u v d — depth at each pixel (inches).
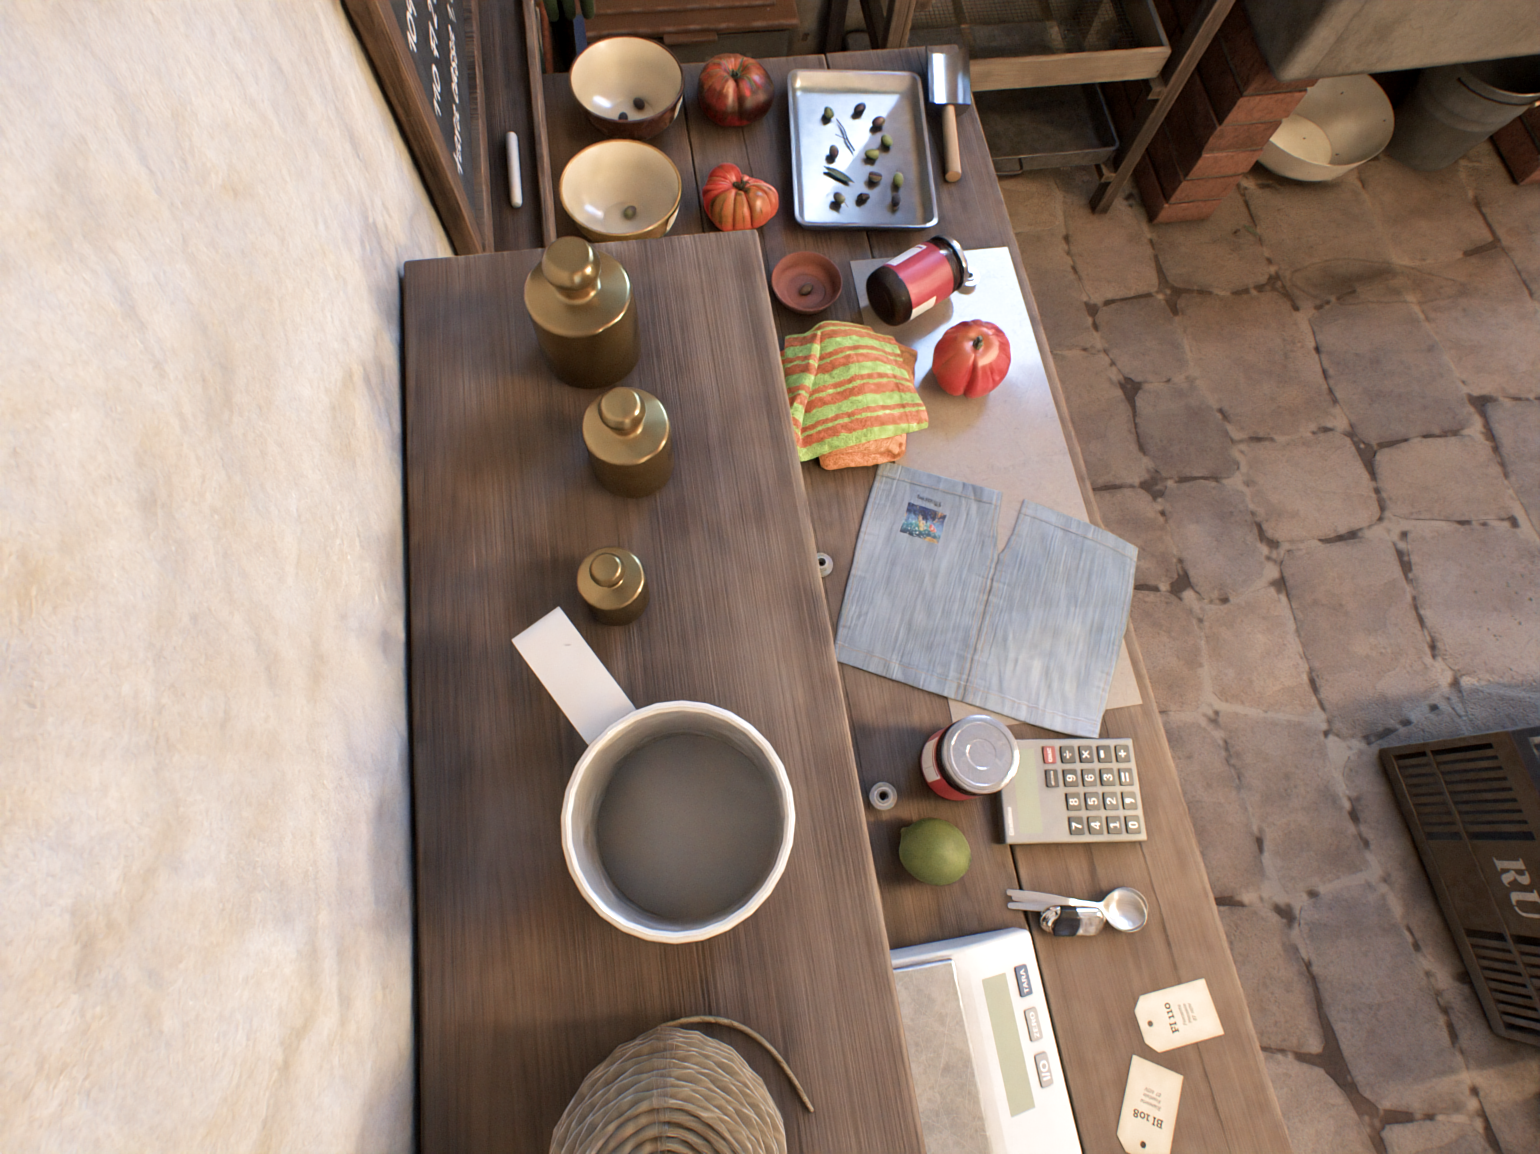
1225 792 67.51
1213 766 68.15
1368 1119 60.73
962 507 38.44
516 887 14.10
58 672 7.07
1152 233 85.52
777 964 13.95
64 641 7.18
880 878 33.20
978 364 37.57
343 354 14.26
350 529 13.58
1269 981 63.06
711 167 44.12
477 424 16.81
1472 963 63.19
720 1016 13.65
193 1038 8.20
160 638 8.43
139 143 9.25
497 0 29.97
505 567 15.89
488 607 15.62
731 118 43.70
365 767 12.96
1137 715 35.93
